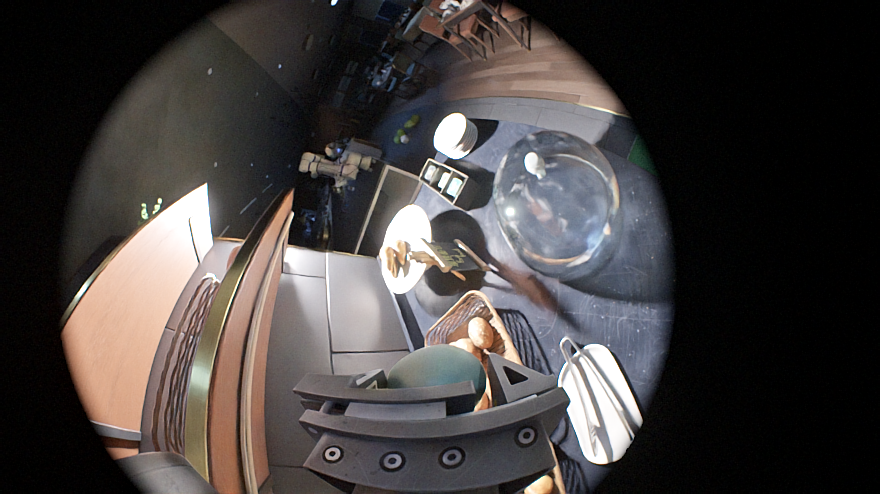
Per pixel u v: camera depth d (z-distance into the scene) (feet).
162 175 2.022
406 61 4.242
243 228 10.612
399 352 1.733
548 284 0.713
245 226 10.938
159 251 0.797
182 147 2.313
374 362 1.567
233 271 0.664
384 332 1.866
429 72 5.465
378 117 14.530
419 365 0.328
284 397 1.068
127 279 0.427
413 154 7.732
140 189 1.382
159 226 0.737
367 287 2.320
